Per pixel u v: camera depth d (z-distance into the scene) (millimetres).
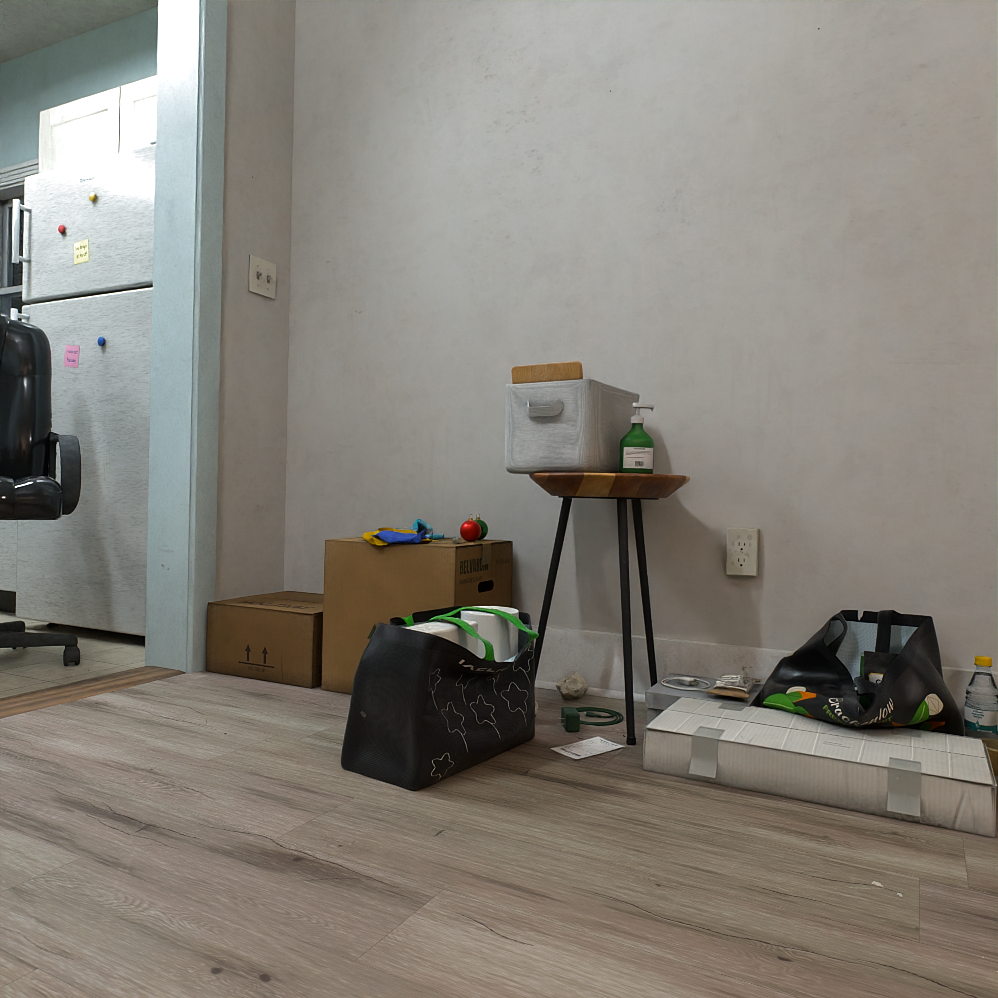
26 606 2827
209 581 2284
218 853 1135
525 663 1676
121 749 1574
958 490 1736
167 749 1580
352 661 2026
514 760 1556
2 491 2063
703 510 1984
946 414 1747
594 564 2112
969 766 1317
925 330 1767
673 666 1991
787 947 926
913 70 1783
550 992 833
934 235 1761
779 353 1906
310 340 2553
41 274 2807
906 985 857
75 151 3347
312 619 2086
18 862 1095
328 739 1664
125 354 2606
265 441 2505
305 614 2097
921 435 1769
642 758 1584
